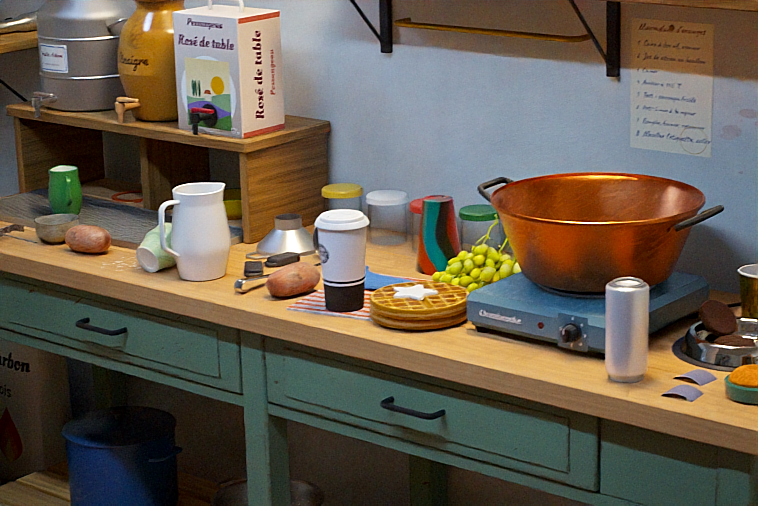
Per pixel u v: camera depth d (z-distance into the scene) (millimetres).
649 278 2942
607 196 3181
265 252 3535
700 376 2766
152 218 3797
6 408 4427
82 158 4178
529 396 2823
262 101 3607
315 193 3755
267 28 3586
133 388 4386
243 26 3532
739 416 2617
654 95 3241
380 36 3588
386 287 3162
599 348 2859
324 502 4041
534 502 3643
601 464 2806
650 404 2679
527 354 2914
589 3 3288
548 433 2849
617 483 2795
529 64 3405
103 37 3873
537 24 3373
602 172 3190
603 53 3238
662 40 3204
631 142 3295
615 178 3183
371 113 3689
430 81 3570
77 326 3503
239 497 3831
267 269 3444
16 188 4506
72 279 3496
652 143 3266
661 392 2724
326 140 3756
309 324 3105
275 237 3545
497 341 2983
